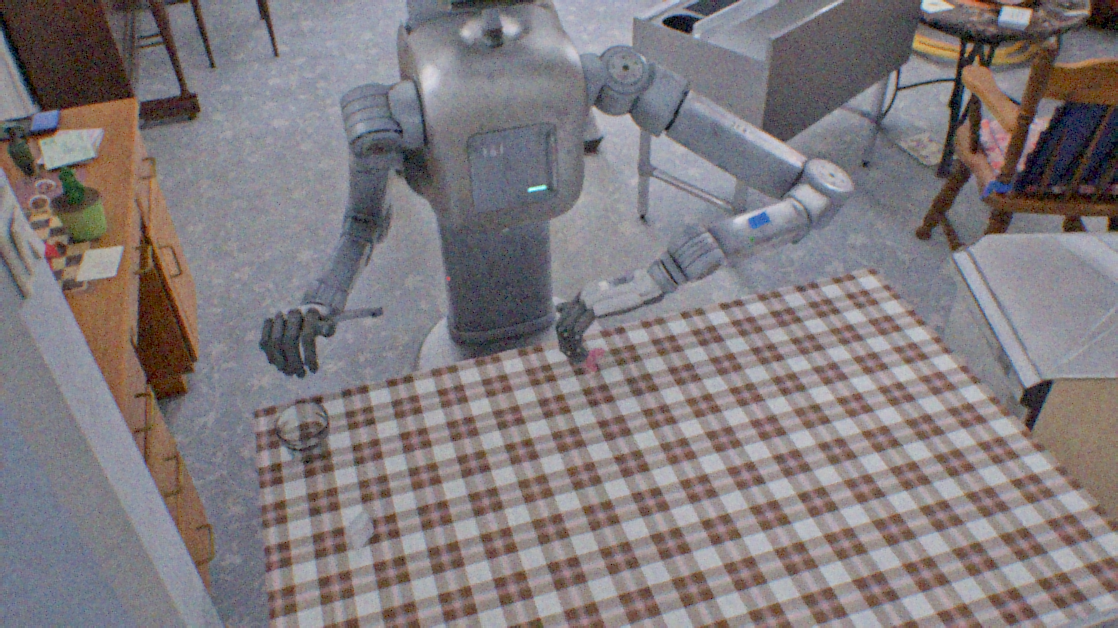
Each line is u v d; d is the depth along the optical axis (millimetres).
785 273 3060
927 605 1325
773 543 1414
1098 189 2501
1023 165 2621
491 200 1877
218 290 3094
